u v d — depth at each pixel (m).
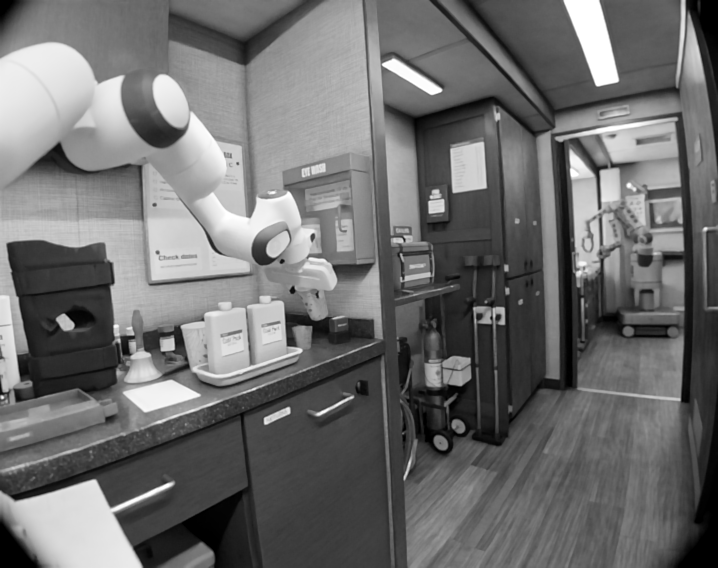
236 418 0.732
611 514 1.433
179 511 0.628
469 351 2.339
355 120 1.119
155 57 0.858
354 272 1.163
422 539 1.441
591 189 5.042
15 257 0.664
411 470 1.928
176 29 1.213
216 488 0.689
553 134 2.800
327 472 0.927
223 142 1.355
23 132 0.312
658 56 1.865
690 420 1.871
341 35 1.128
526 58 1.964
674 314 3.915
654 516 1.359
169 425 0.609
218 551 0.861
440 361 2.195
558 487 1.680
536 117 2.519
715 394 1.237
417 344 2.427
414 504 1.673
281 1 1.198
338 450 0.961
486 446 2.141
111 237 1.067
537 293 2.700
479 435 2.232
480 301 2.273
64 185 0.966
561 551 1.281
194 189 0.636
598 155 4.346
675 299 4.562
